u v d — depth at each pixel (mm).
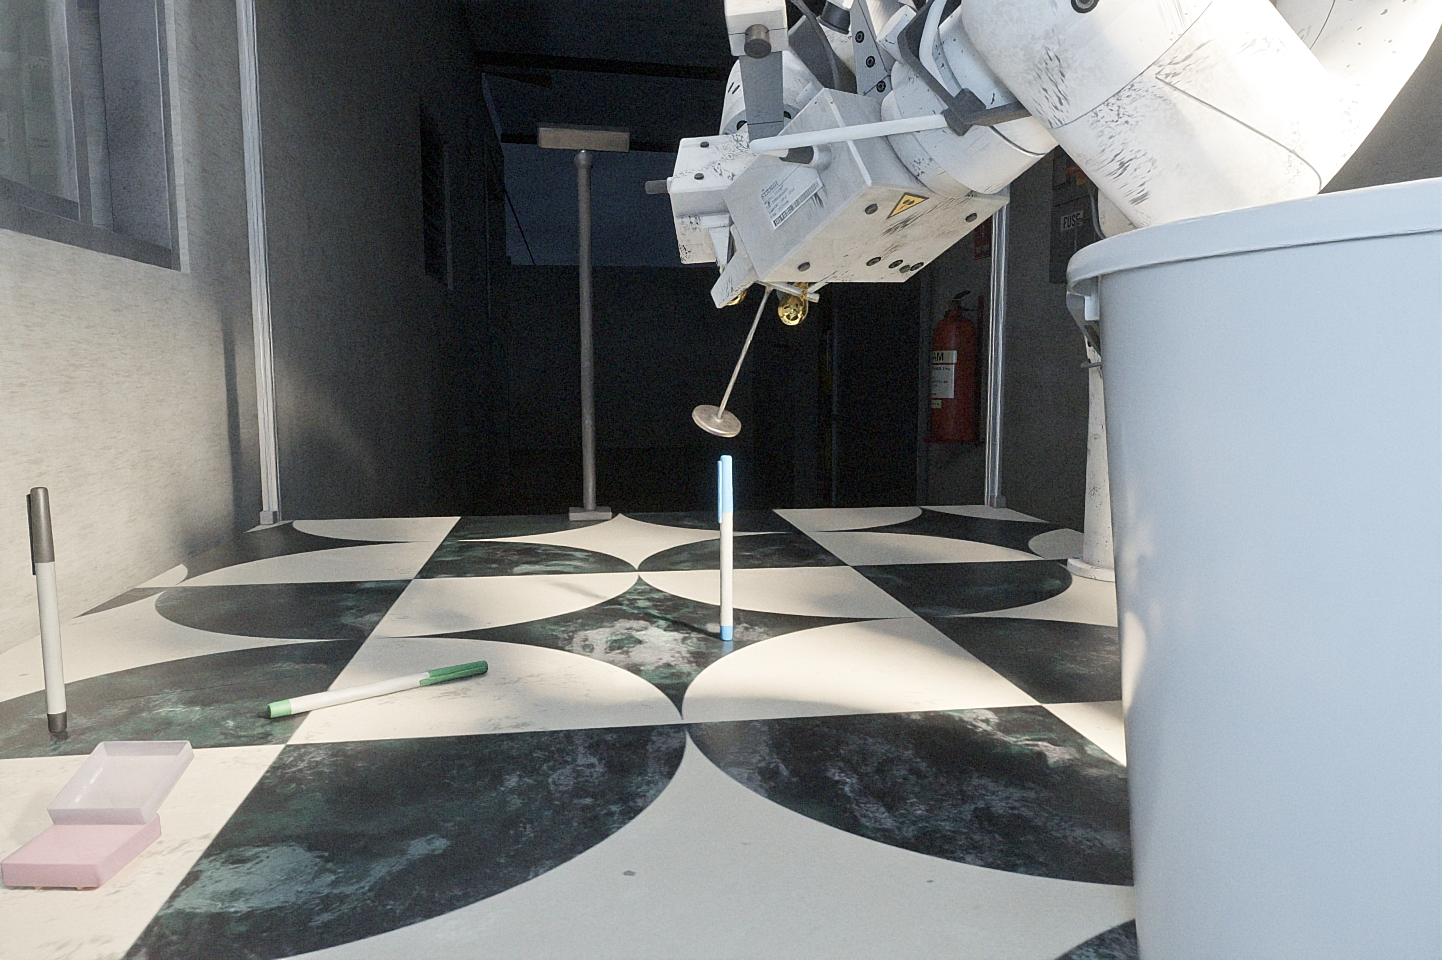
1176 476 240
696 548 1193
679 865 434
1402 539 190
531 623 844
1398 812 198
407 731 594
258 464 1627
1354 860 207
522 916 394
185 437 1325
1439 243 177
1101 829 467
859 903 403
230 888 415
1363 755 202
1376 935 206
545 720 612
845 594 950
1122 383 265
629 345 7819
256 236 1355
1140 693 273
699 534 1293
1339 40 354
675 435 7950
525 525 1369
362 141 2483
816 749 565
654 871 429
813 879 422
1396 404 187
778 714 622
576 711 628
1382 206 176
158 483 1237
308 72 1982
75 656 750
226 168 1501
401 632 816
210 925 388
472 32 5357
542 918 392
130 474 1160
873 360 4622
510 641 789
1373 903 205
